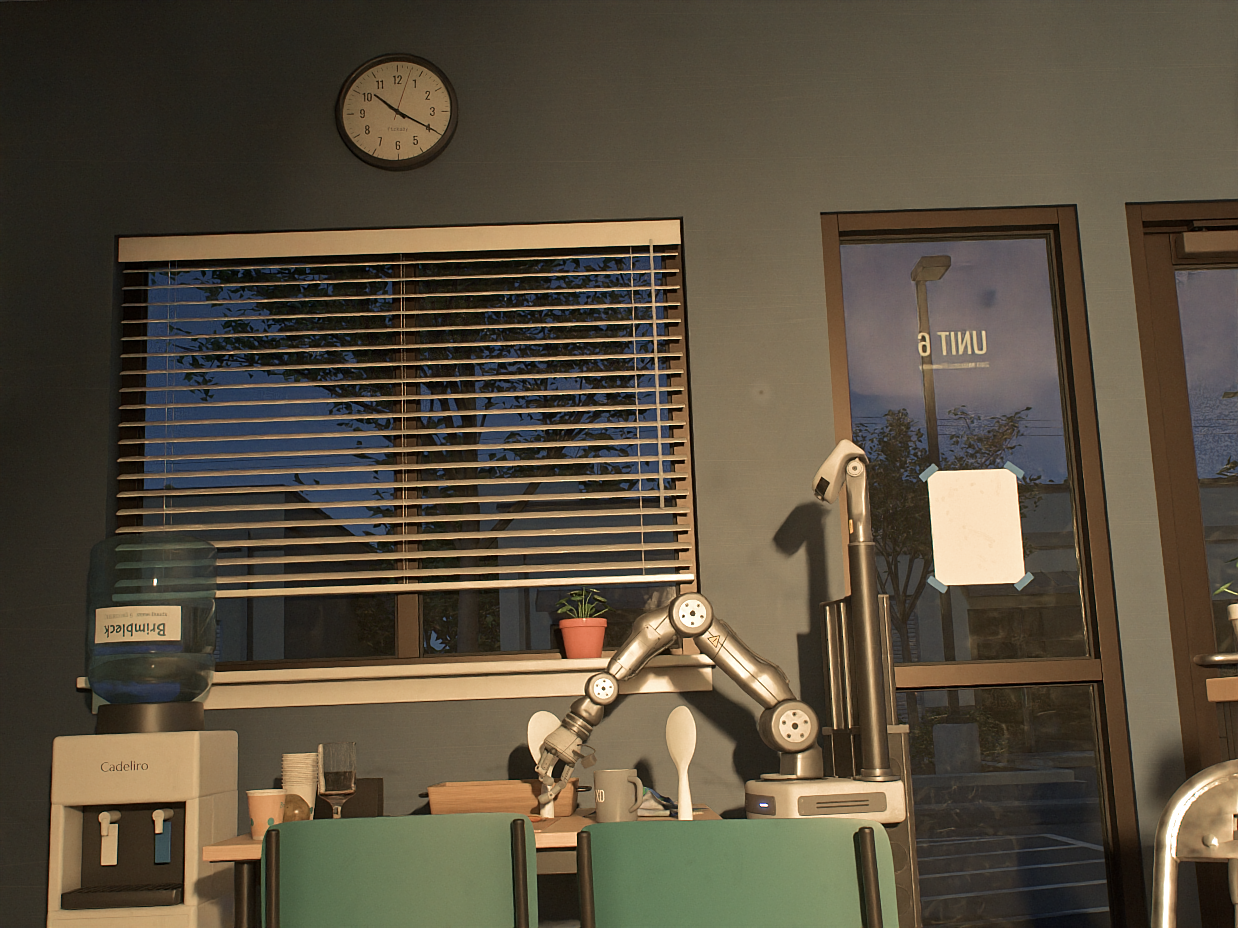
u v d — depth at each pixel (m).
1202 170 3.522
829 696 2.901
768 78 3.553
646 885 1.839
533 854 2.188
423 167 3.499
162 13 3.565
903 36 3.577
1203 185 3.515
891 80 3.556
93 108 3.517
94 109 3.517
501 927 2.165
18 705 3.253
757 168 3.509
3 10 3.562
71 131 3.506
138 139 3.504
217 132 3.510
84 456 3.359
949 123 3.537
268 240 3.474
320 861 2.148
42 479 3.348
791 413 3.398
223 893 3.018
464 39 3.562
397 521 3.362
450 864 2.156
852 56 3.566
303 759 2.885
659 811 2.742
